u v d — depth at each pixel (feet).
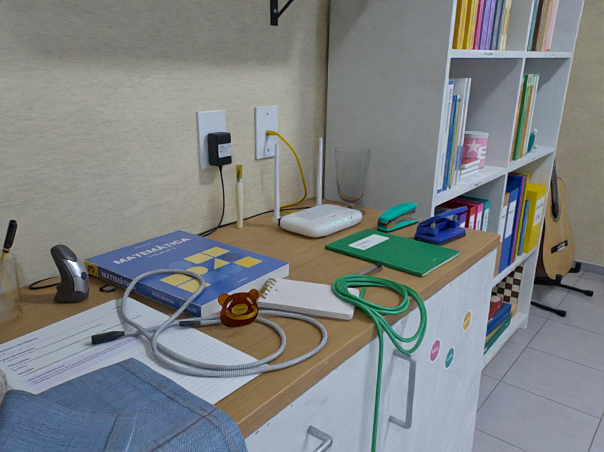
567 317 7.972
